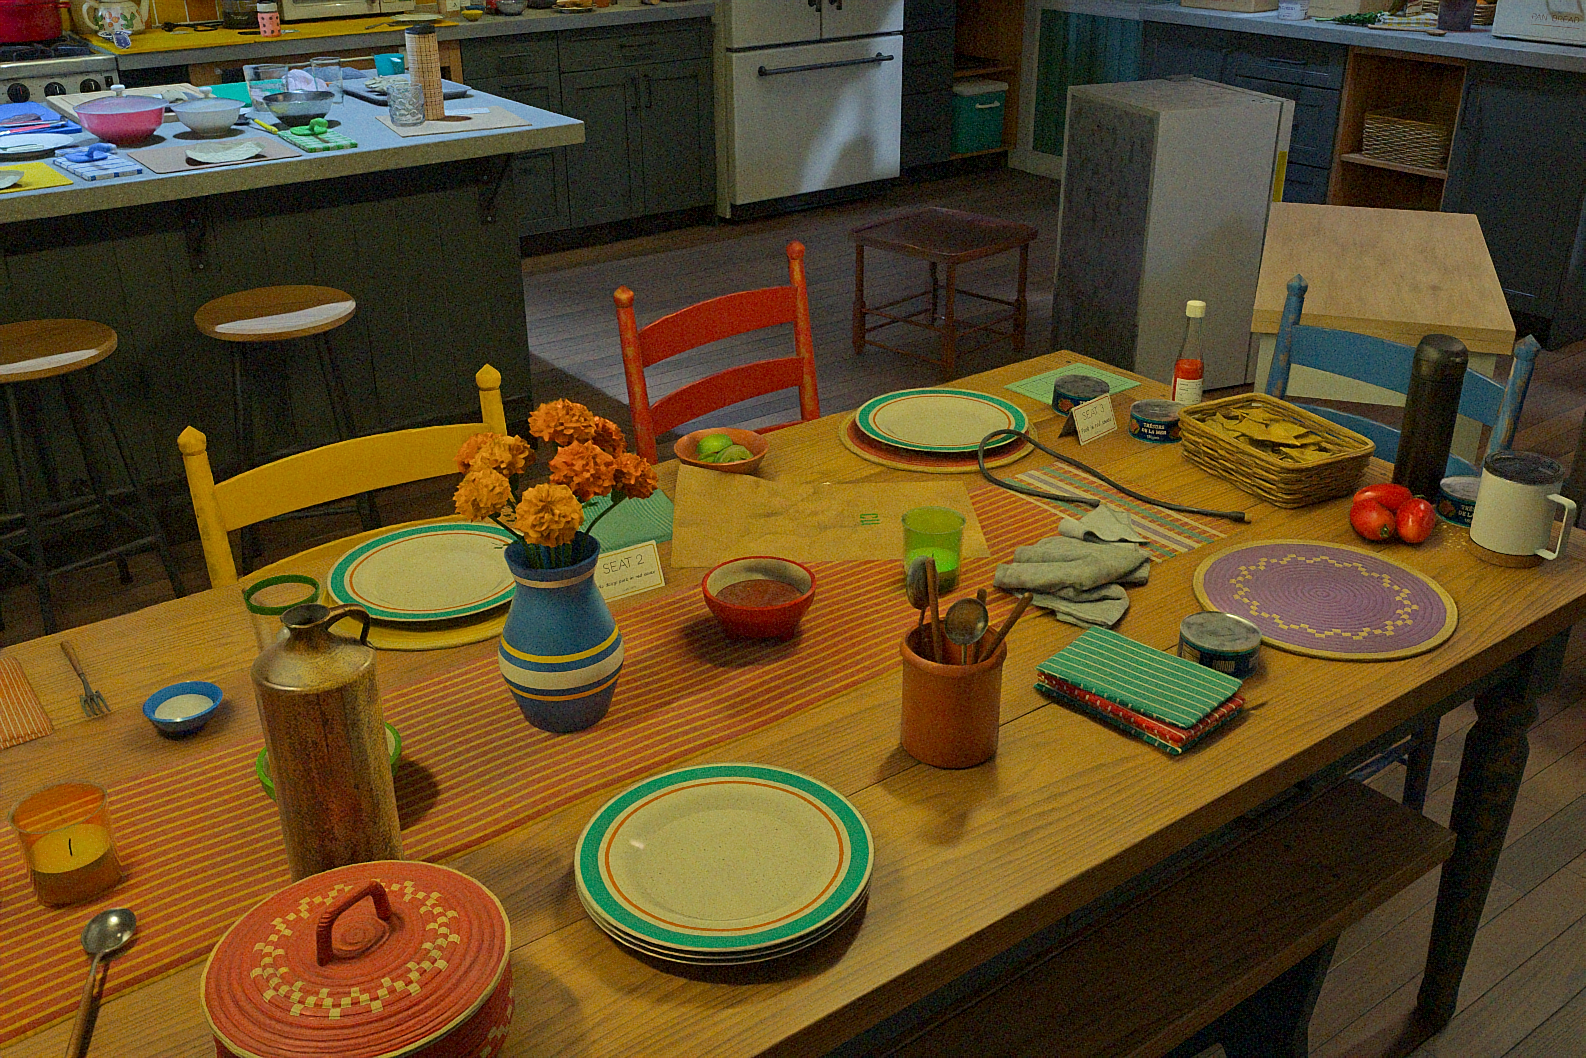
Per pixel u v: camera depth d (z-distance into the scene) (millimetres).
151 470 3494
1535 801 2616
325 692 1108
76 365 2871
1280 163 4248
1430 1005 2123
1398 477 1967
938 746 1413
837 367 4721
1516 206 4775
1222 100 4180
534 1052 1100
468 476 1357
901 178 7039
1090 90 4349
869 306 5312
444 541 1838
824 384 4579
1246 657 1555
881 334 5021
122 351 3362
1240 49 5446
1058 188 6991
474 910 1094
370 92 3879
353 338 3682
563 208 5887
